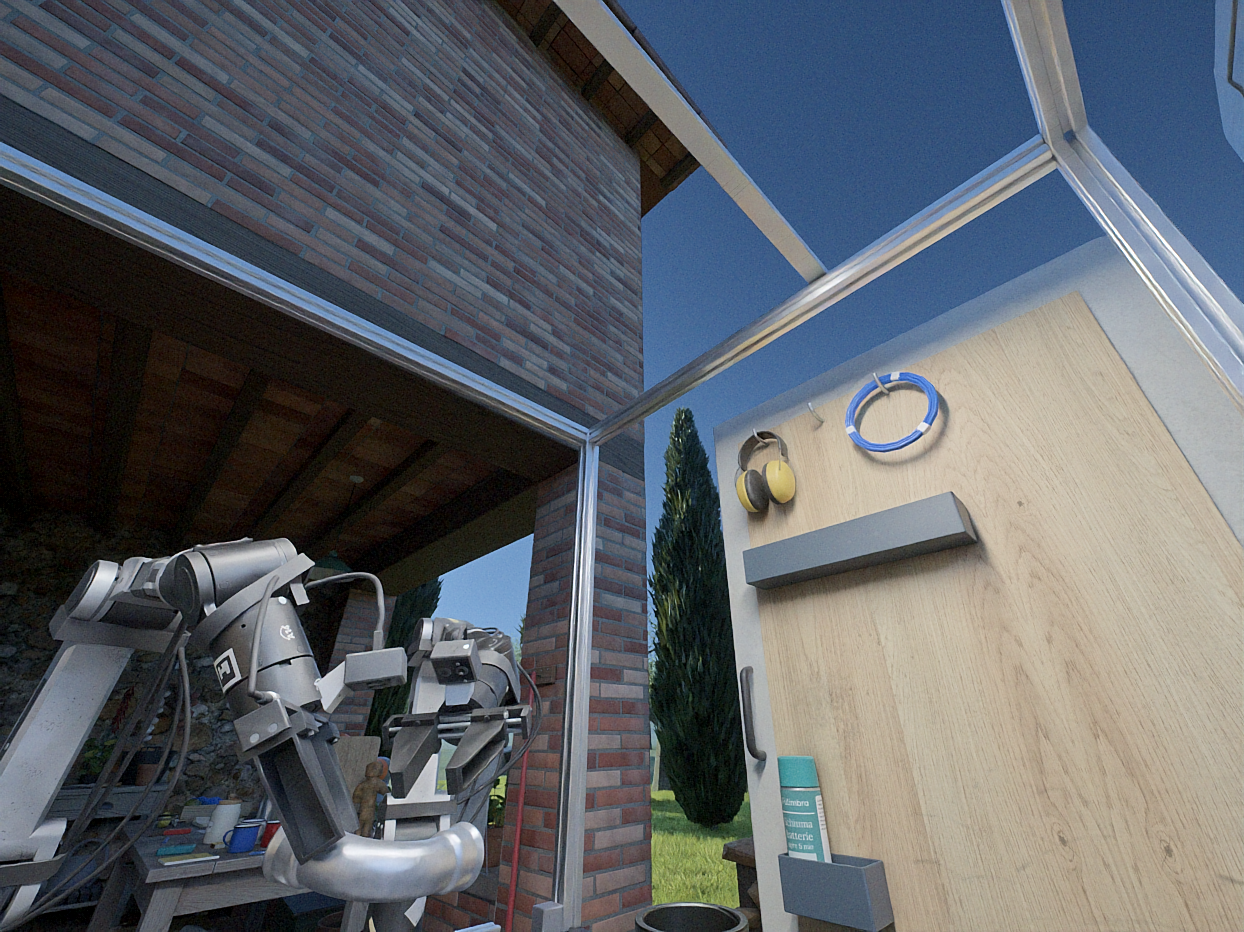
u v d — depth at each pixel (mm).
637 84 634
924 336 984
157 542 4232
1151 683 611
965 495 830
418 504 3847
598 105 4256
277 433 2954
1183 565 626
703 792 6135
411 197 2344
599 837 1891
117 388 2395
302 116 2056
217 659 364
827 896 712
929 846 706
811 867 738
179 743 3905
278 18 2147
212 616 365
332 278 1897
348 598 4763
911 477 903
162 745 3840
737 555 1121
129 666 3863
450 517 3641
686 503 7924
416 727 499
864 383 1043
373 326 991
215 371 2461
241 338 1833
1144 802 582
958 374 907
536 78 3648
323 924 2520
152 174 1573
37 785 485
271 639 374
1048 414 786
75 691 511
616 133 4355
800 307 911
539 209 3078
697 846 5307
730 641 7110
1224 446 639
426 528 3912
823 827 776
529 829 1965
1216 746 560
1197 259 517
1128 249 566
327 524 4187
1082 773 626
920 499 879
